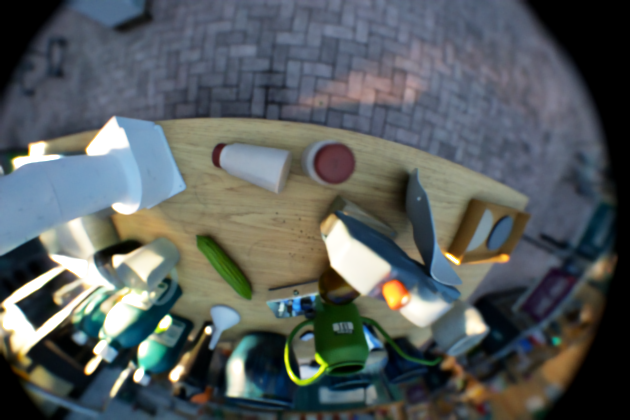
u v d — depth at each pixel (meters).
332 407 1.416
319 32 0.674
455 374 1.644
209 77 0.796
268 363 0.309
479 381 1.202
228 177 0.240
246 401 0.314
